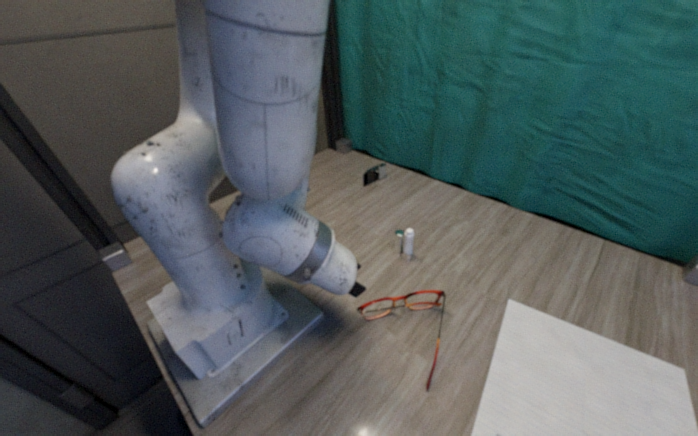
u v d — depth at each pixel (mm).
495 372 378
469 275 508
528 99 547
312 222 313
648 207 498
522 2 477
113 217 809
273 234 277
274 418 350
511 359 390
